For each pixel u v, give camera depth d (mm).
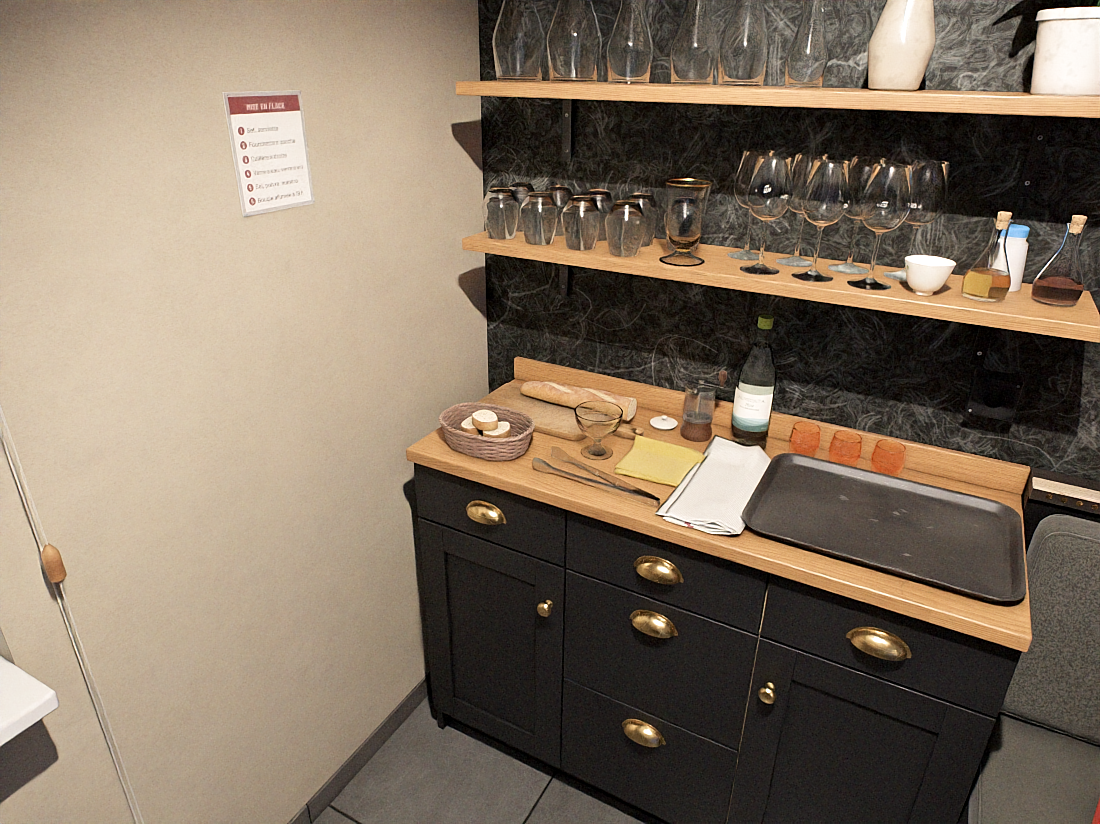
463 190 1761
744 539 1314
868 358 1531
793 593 1289
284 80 1246
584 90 1363
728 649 1406
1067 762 1406
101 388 1080
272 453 1404
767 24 1393
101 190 1020
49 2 915
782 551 1282
